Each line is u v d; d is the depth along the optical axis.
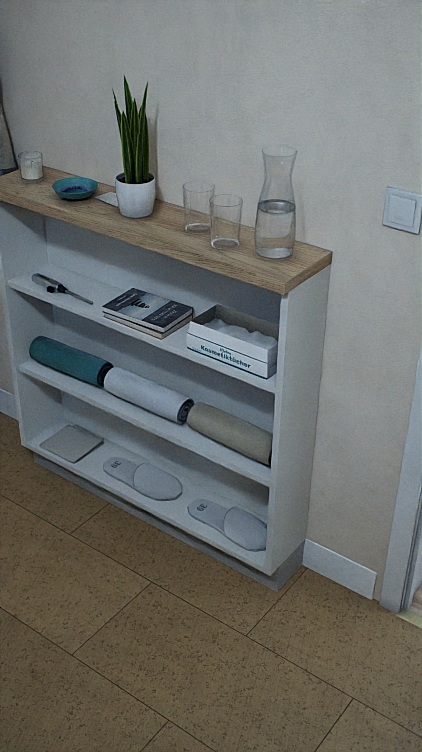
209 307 2.183
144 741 1.932
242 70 1.845
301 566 2.386
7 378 2.885
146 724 1.968
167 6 1.889
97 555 2.412
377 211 1.796
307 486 2.234
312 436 2.153
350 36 1.670
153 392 2.281
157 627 2.202
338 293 1.942
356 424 2.072
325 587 2.322
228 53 1.848
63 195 2.101
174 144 2.040
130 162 1.985
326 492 2.228
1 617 2.223
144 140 1.990
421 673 2.093
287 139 1.851
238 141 1.928
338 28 1.677
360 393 2.025
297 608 2.260
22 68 2.232
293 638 2.177
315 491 2.250
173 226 2.002
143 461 2.589
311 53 1.733
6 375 2.881
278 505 2.123
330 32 1.691
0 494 2.623
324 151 1.810
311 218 1.900
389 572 2.195
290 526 2.230
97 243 2.329
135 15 1.950
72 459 2.576
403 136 1.692
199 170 2.029
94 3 2.004
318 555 2.336
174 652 2.137
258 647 2.153
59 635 2.177
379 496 2.126
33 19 2.138
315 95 1.768
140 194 2.001
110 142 2.159
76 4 2.037
